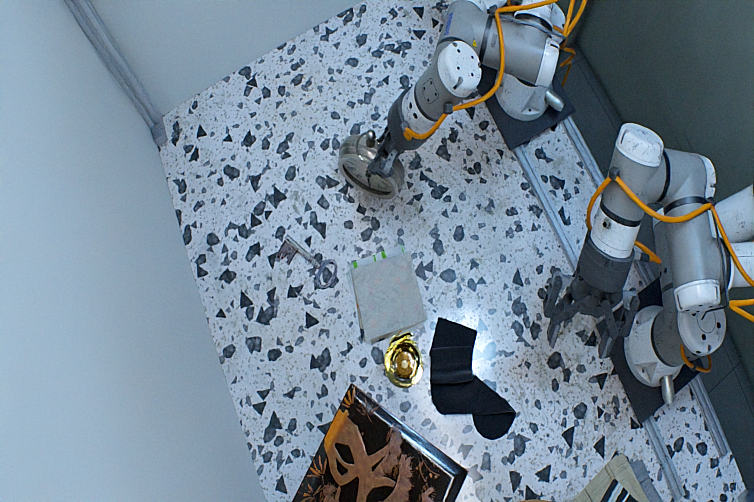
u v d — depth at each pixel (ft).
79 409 1.424
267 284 3.445
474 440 3.155
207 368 2.980
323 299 3.408
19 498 0.998
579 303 2.422
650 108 5.919
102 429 1.519
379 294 3.374
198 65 3.616
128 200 2.621
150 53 3.282
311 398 3.252
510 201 3.534
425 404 3.220
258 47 3.806
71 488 1.225
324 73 3.836
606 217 2.200
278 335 3.358
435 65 2.358
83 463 1.333
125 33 3.039
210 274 3.476
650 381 3.034
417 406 3.219
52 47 2.144
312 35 3.928
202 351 3.011
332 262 3.435
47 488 1.120
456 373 3.219
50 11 2.239
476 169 3.601
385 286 3.386
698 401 3.119
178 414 2.240
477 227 3.495
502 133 3.568
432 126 2.621
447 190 3.568
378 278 3.399
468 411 3.153
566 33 2.387
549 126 3.574
